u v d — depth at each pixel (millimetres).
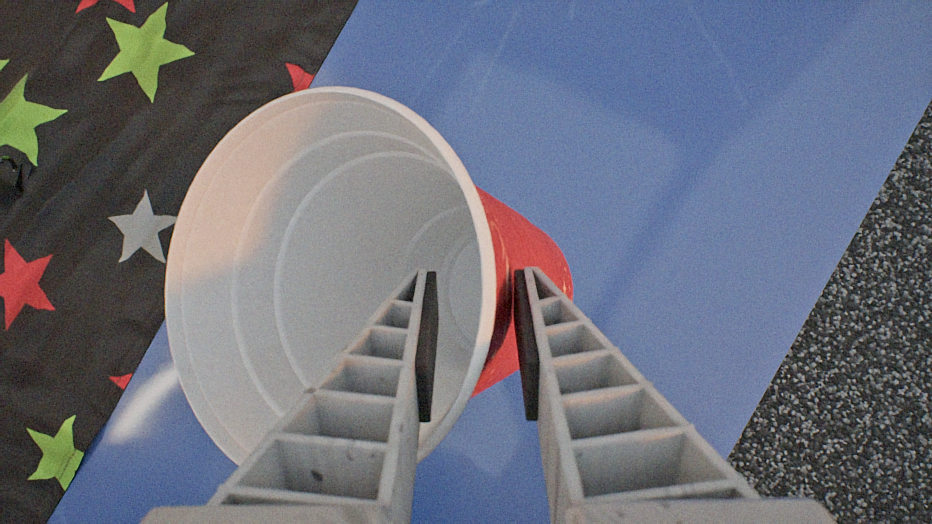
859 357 1074
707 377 293
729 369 292
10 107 352
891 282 1082
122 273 339
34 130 354
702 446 73
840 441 1061
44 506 327
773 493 1064
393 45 336
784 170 300
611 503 62
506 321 122
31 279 345
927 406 1050
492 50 328
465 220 203
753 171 302
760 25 311
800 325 290
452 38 332
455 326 218
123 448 327
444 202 184
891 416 1055
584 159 314
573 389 94
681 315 298
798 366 1085
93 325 337
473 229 213
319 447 76
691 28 315
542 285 117
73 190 349
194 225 134
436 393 166
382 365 92
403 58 334
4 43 368
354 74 336
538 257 156
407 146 130
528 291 112
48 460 329
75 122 354
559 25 325
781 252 296
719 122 307
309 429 85
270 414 134
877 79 300
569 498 66
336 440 76
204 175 130
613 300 303
